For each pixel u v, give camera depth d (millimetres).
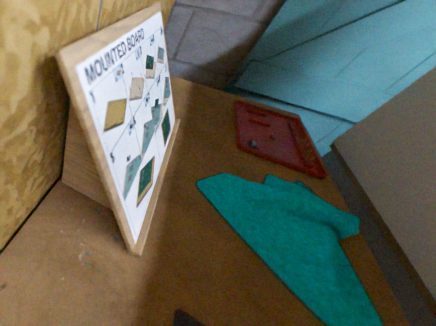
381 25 641
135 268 324
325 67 763
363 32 665
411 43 643
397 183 488
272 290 321
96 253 334
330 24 700
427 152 462
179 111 683
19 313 270
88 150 328
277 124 680
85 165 354
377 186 523
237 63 917
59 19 215
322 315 300
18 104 214
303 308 307
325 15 695
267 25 804
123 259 332
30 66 205
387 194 496
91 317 275
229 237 377
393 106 570
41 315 271
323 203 449
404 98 553
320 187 494
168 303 295
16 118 221
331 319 297
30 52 196
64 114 333
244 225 396
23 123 237
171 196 431
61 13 214
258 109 735
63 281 301
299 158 561
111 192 268
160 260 336
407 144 503
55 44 228
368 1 638
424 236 410
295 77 807
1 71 174
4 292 285
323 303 308
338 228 383
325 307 305
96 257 330
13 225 337
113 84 271
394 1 616
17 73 192
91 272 313
